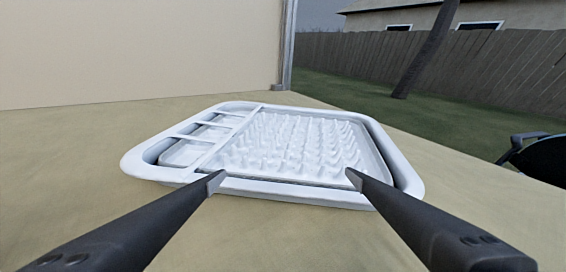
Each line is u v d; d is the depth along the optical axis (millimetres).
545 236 227
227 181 193
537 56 2903
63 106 496
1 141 328
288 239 200
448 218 68
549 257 202
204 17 566
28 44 414
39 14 400
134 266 58
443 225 64
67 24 428
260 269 171
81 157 303
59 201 223
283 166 243
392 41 4527
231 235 200
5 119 405
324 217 229
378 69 5024
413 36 4146
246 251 185
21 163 280
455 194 286
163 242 72
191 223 209
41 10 399
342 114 436
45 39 423
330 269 176
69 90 490
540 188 315
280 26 715
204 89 687
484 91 3500
